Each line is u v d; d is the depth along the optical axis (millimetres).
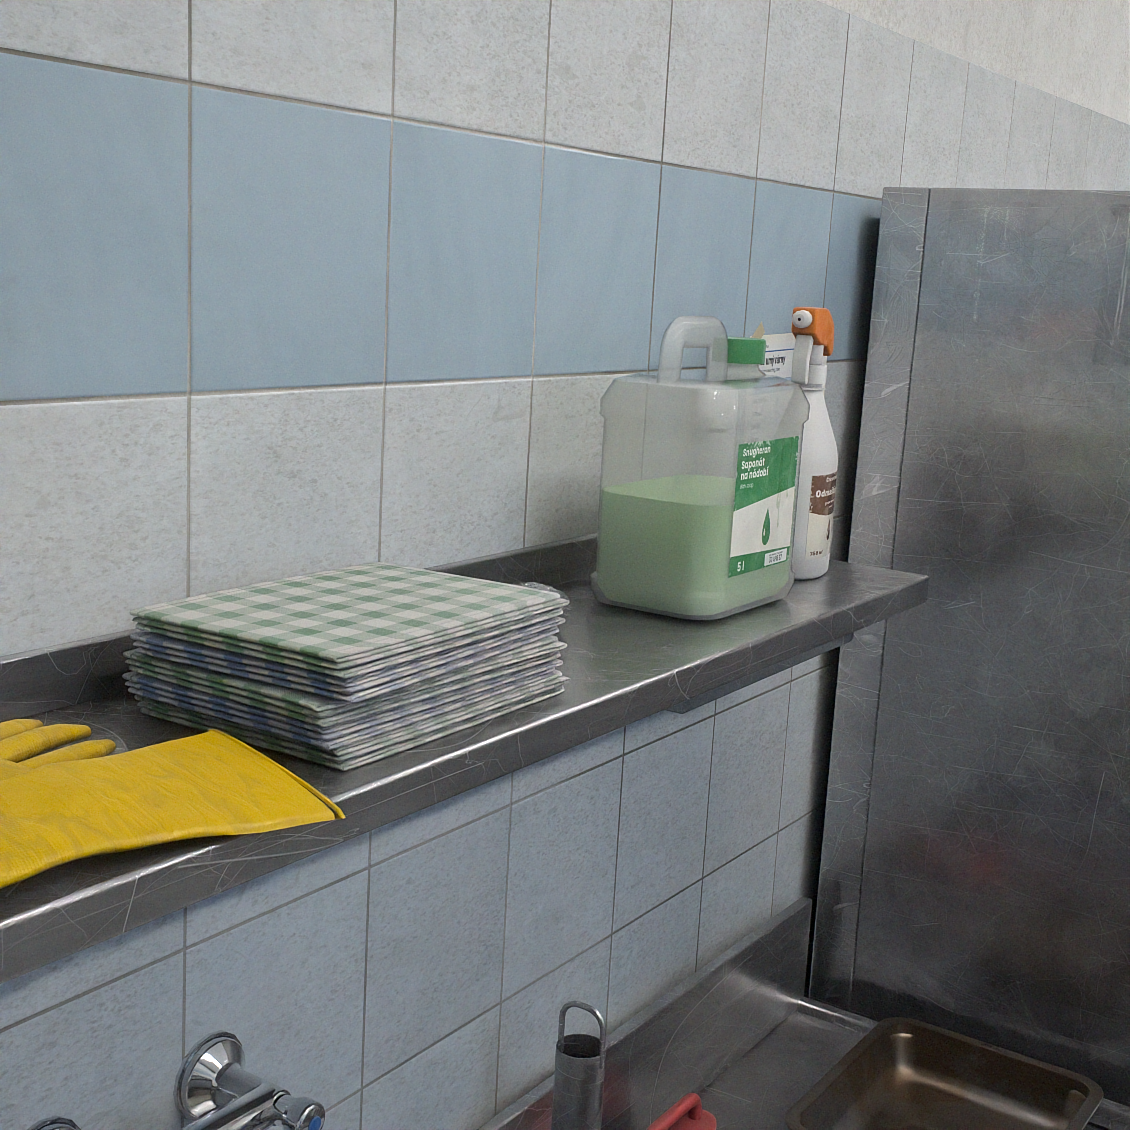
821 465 1514
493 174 1287
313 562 1176
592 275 1435
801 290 1809
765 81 1657
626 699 1106
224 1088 1139
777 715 1940
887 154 1954
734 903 1918
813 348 1520
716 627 1309
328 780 878
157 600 1051
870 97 1885
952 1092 1832
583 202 1404
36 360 941
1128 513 1772
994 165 2283
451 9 1211
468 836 1407
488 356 1320
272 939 1204
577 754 1546
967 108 2157
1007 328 1821
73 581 990
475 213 1275
